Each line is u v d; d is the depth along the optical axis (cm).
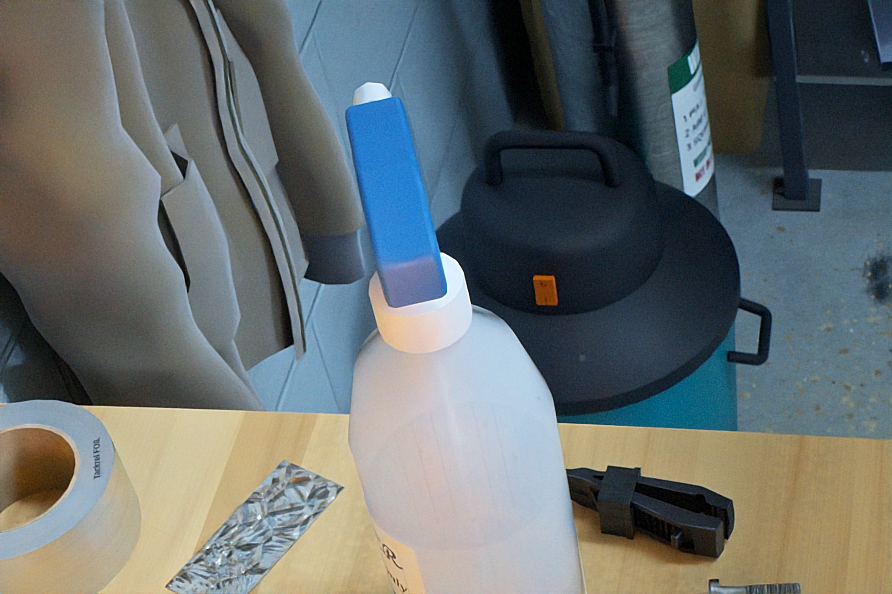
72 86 107.4
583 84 201.0
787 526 85.5
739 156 236.4
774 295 218.0
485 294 175.9
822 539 84.3
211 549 95.9
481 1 236.5
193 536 97.0
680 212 177.1
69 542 93.5
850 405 203.0
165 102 121.7
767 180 231.7
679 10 192.8
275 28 131.2
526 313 172.5
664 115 201.0
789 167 223.3
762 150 235.8
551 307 170.6
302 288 177.0
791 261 220.8
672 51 195.3
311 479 97.0
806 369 208.7
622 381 168.1
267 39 131.9
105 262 113.8
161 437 102.6
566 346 169.9
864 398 203.0
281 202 142.5
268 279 134.5
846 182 227.1
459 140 227.5
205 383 122.9
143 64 118.6
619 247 166.1
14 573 93.8
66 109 108.1
